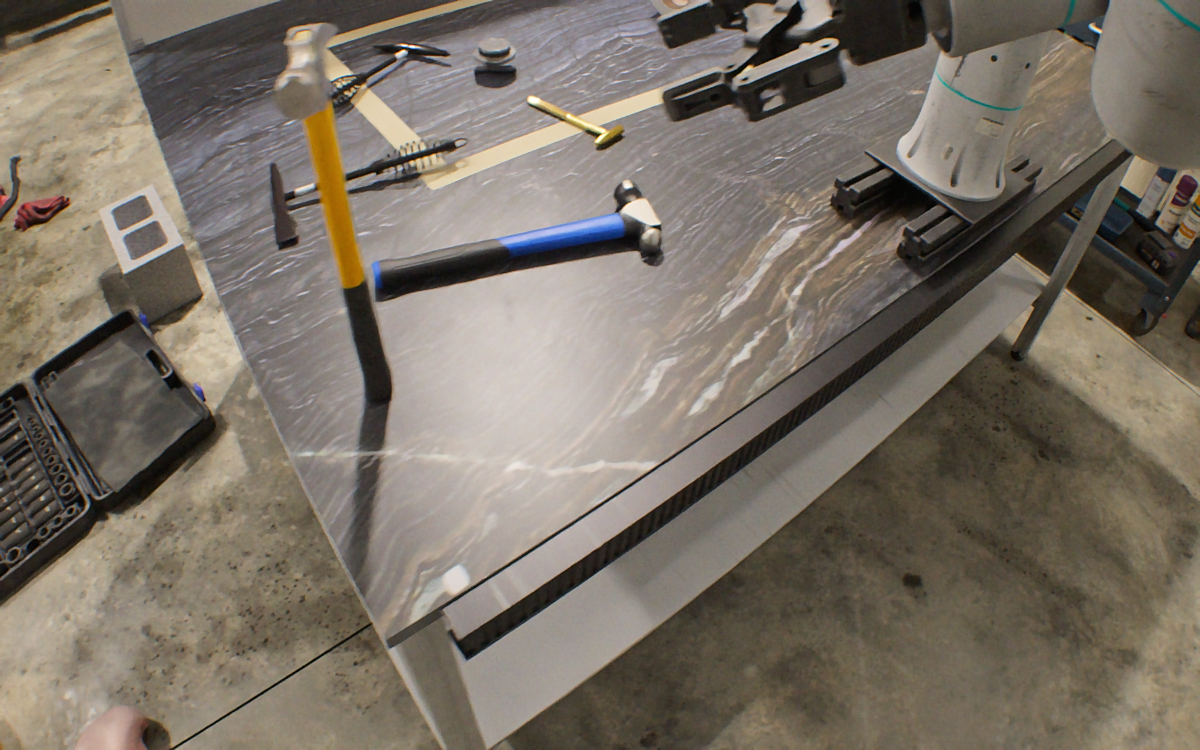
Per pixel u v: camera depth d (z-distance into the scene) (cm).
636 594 120.1
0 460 151.6
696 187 92.2
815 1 38.8
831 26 37.1
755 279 80.8
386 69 112.2
